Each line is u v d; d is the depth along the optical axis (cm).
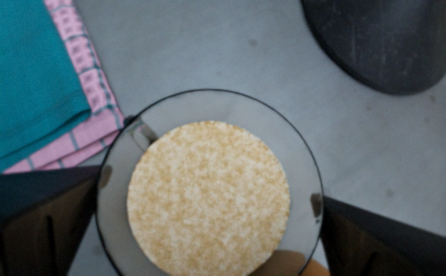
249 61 19.4
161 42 18.8
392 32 18.2
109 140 15.9
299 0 21.7
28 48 15.3
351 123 19.4
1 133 13.9
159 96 17.7
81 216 7.5
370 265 6.4
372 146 19.1
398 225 7.4
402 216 18.1
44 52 15.2
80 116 15.0
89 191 8.0
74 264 14.3
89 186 7.7
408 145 19.7
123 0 19.3
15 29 15.6
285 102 19.0
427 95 21.3
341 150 18.7
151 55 18.4
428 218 18.3
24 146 14.0
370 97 20.2
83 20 18.4
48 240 5.6
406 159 19.3
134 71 17.9
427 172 19.3
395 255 5.5
